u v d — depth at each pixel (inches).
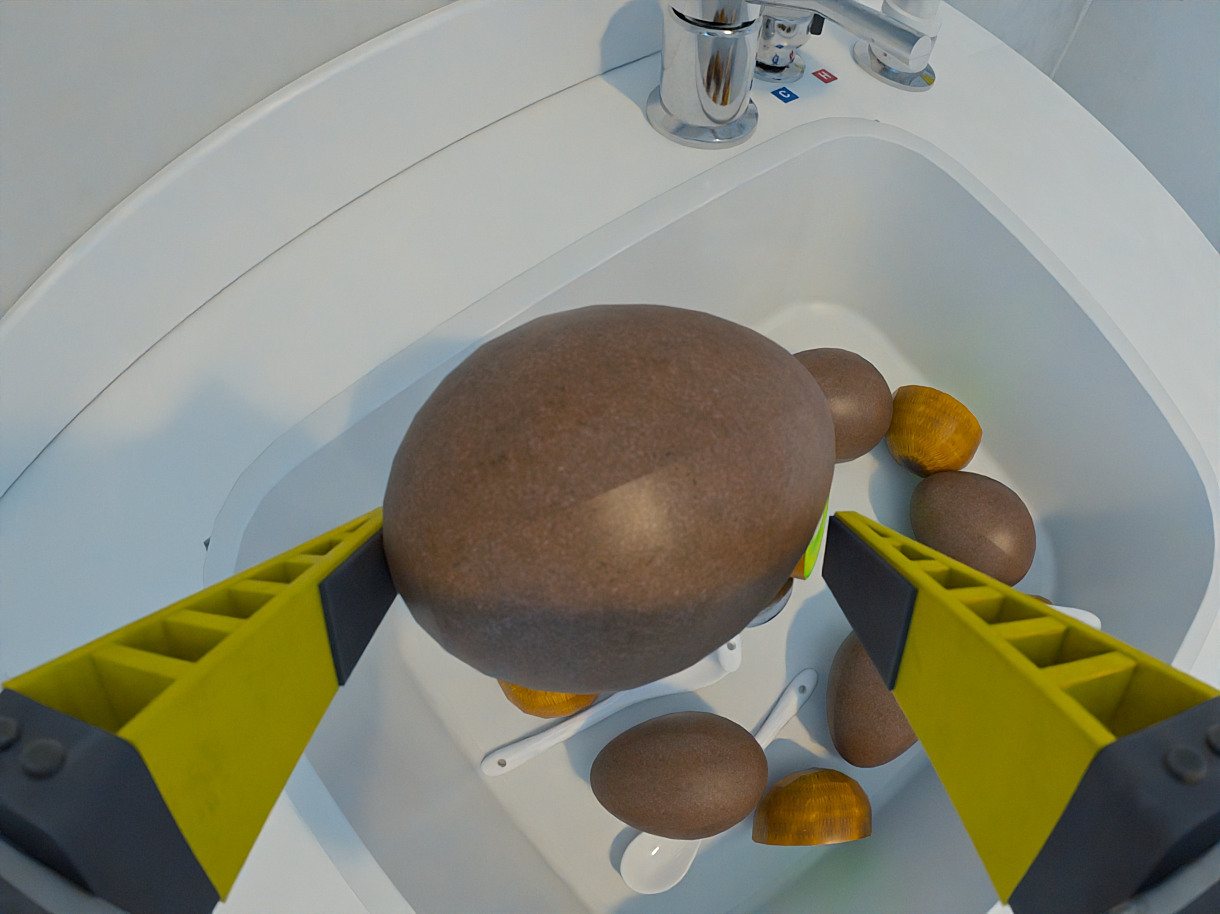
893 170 10.65
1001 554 9.83
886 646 2.85
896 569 2.90
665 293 10.74
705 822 8.42
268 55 6.88
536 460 2.74
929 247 11.27
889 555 3.02
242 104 7.26
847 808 8.51
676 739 9.06
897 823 9.14
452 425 2.98
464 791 9.61
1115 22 21.00
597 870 9.99
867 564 3.19
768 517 3.02
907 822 8.95
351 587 3.00
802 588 11.86
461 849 8.04
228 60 6.49
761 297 13.06
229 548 7.64
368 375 8.51
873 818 9.85
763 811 9.20
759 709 11.05
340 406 8.36
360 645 3.07
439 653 11.60
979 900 5.83
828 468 3.59
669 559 2.76
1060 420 10.36
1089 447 9.93
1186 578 7.53
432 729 10.40
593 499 2.69
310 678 2.52
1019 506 10.08
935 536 10.62
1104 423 9.37
